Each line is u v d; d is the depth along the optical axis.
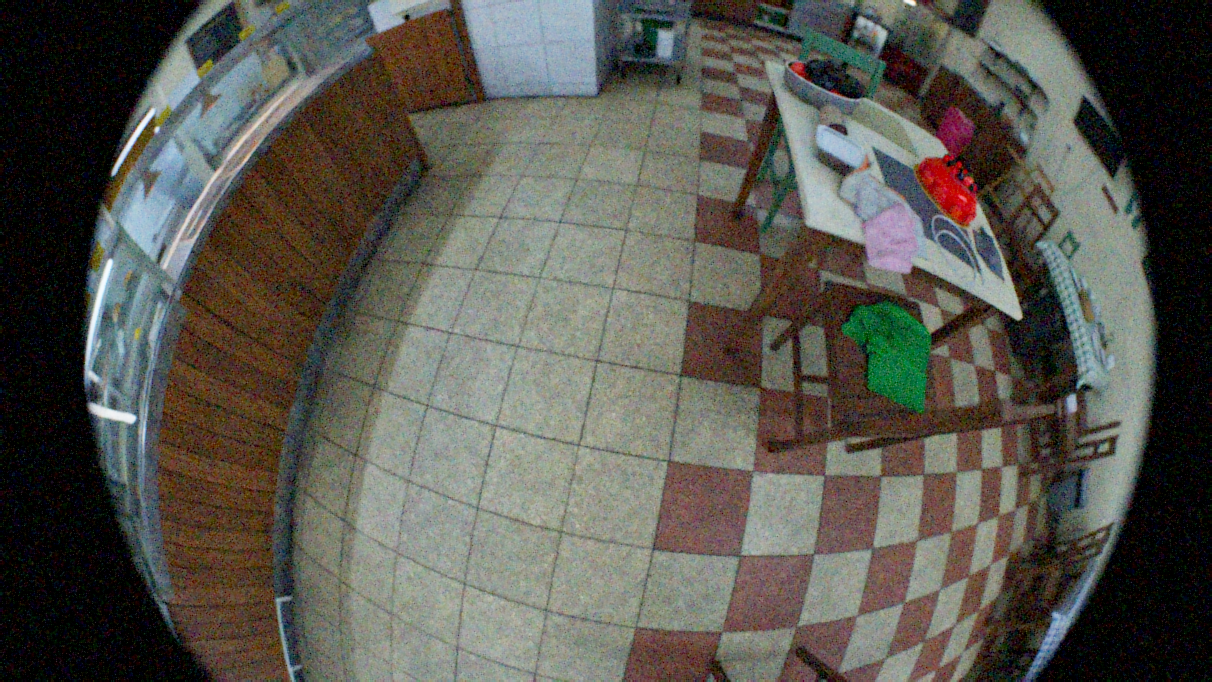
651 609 0.846
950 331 0.692
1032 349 1.011
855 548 0.882
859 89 0.563
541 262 1.345
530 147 1.664
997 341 1.208
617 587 0.879
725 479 1.019
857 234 0.484
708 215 1.451
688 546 0.934
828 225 0.491
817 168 0.548
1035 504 0.724
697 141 1.687
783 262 0.707
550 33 1.460
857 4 2.095
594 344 1.205
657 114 1.801
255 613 0.386
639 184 1.526
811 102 0.650
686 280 1.311
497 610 0.828
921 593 0.736
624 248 1.370
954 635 0.548
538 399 1.126
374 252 1.398
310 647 0.566
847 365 0.700
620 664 0.755
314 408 1.076
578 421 1.098
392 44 1.314
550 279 1.313
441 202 1.511
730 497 0.994
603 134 1.701
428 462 1.026
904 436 0.676
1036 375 1.094
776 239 1.407
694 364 1.176
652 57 1.833
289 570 0.740
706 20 2.954
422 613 0.789
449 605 0.817
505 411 1.108
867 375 0.689
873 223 0.470
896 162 0.596
